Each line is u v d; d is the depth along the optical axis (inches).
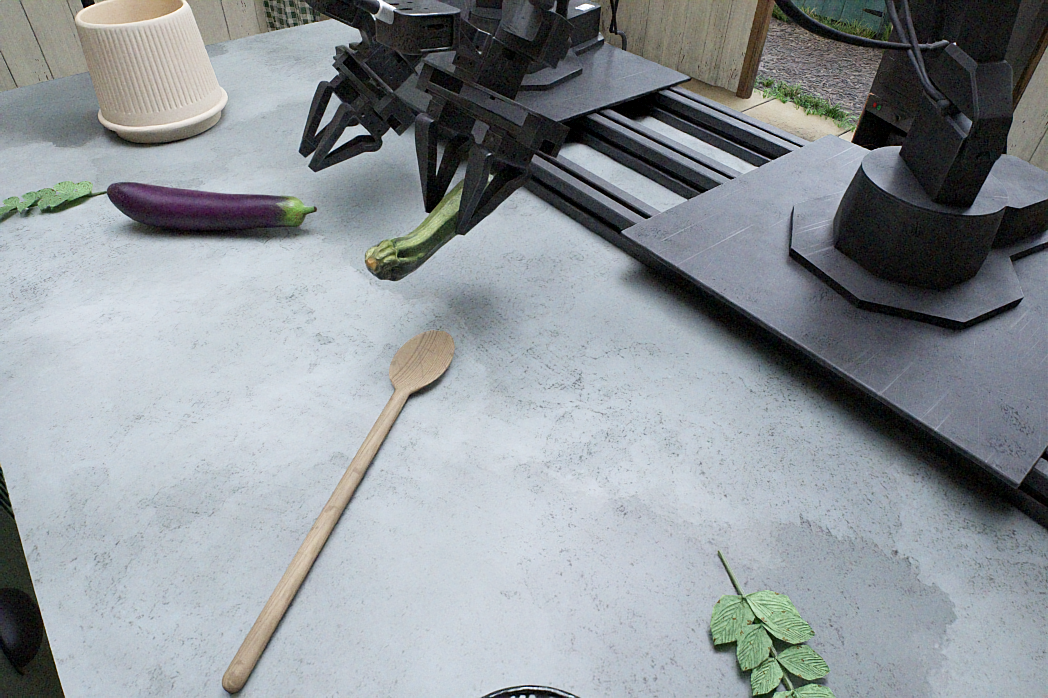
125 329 22.95
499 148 18.99
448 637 15.31
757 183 27.99
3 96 38.03
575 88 35.22
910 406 18.59
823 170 29.06
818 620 15.77
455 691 14.42
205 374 21.42
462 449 19.42
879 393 18.95
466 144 21.92
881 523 17.82
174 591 15.93
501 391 21.18
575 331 23.41
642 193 30.70
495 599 16.04
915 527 17.74
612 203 26.88
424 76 21.29
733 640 15.06
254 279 25.22
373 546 17.01
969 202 20.74
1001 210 20.76
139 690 14.19
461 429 19.98
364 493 18.20
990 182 22.00
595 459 19.26
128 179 30.77
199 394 20.76
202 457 18.95
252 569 16.43
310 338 22.82
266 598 15.88
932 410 18.50
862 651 15.22
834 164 29.53
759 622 15.55
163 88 31.84
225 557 16.65
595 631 15.50
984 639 15.43
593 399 21.01
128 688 14.21
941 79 20.49
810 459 19.41
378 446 19.03
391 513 17.75
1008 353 20.37
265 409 20.37
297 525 17.40
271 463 18.87
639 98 37.42
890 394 18.93
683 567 16.77
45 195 29.07
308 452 19.19
